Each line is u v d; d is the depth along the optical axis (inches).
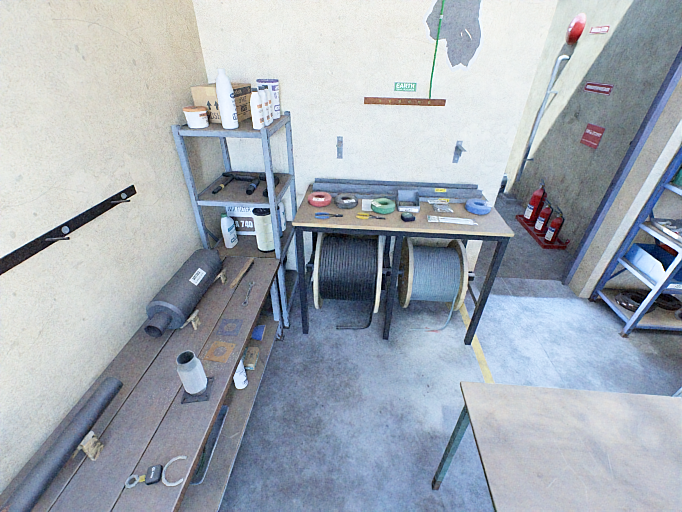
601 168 114.11
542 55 156.83
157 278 61.59
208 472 52.72
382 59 71.84
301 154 85.36
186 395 45.02
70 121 41.58
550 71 149.22
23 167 36.12
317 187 84.06
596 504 31.16
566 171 133.55
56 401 41.77
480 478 59.51
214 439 57.06
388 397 73.21
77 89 42.34
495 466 33.88
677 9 89.07
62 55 40.00
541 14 65.37
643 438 36.66
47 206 39.14
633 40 103.32
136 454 38.57
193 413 43.02
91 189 45.40
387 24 68.20
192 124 62.82
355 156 84.57
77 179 43.07
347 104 77.61
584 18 125.05
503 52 69.44
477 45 69.05
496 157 82.00
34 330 38.38
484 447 35.51
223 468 53.27
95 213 45.99
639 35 101.13
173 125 61.44
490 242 134.94
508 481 32.71
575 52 131.95
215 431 58.26
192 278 57.25
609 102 112.06
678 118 74.75
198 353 51.60
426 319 95.00
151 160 57.96
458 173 85.06
